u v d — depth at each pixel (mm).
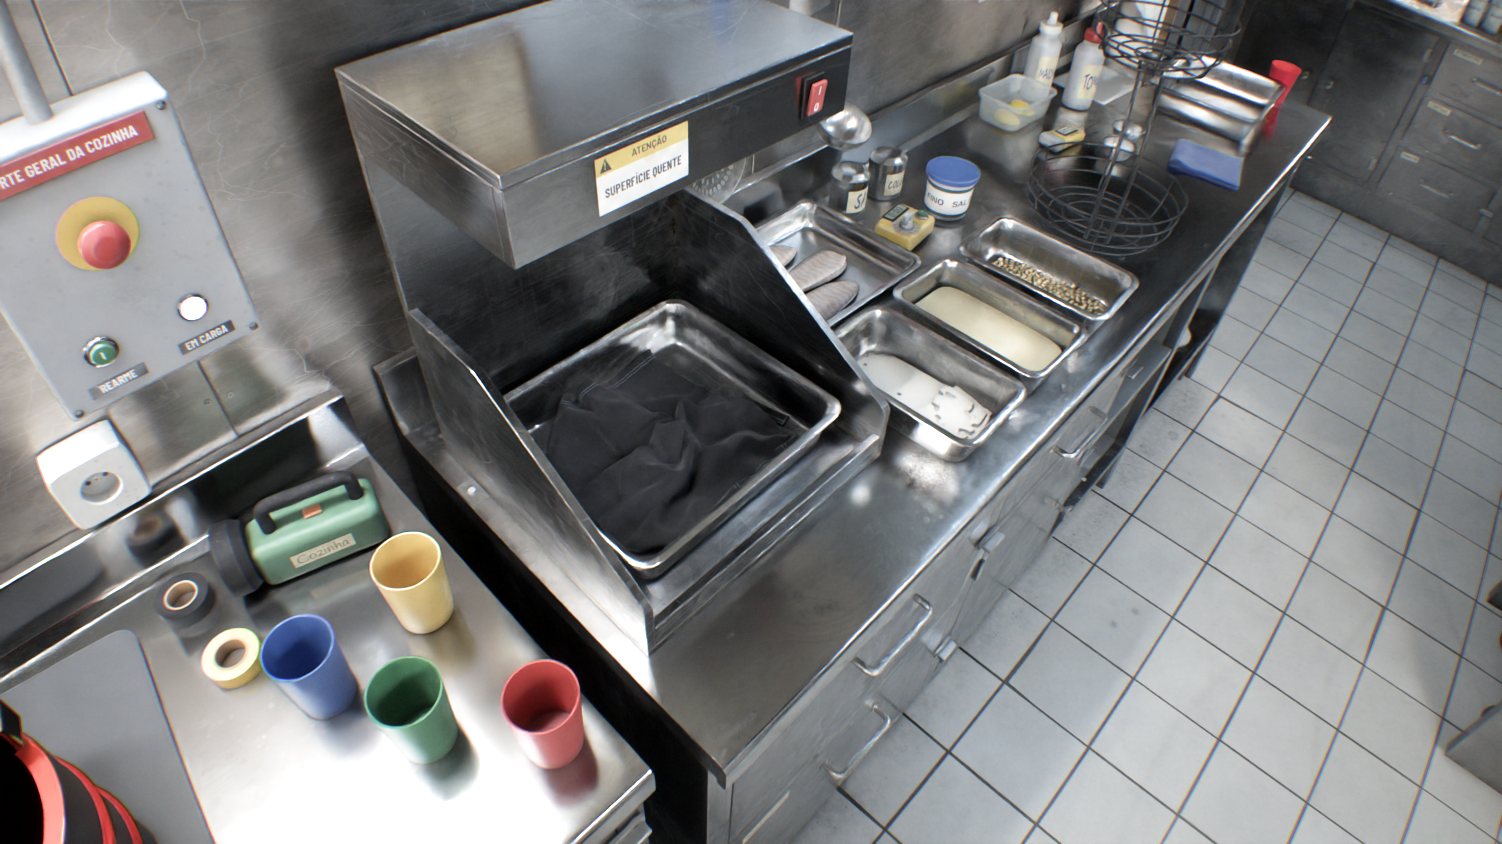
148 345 737
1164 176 1665
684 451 1025
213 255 744
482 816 747
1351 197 3334
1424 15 2759
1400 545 2103
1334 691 1796
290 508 912
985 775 1665
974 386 1148
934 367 1183
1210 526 2144
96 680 809
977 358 1135
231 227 814
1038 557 2062
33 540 802
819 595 932
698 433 1068
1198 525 2145
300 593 908
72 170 615
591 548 829
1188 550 2088
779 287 1051
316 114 821
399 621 890
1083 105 1860
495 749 794
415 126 642
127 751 758
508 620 897
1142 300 1353
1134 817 1600
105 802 613
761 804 1097
